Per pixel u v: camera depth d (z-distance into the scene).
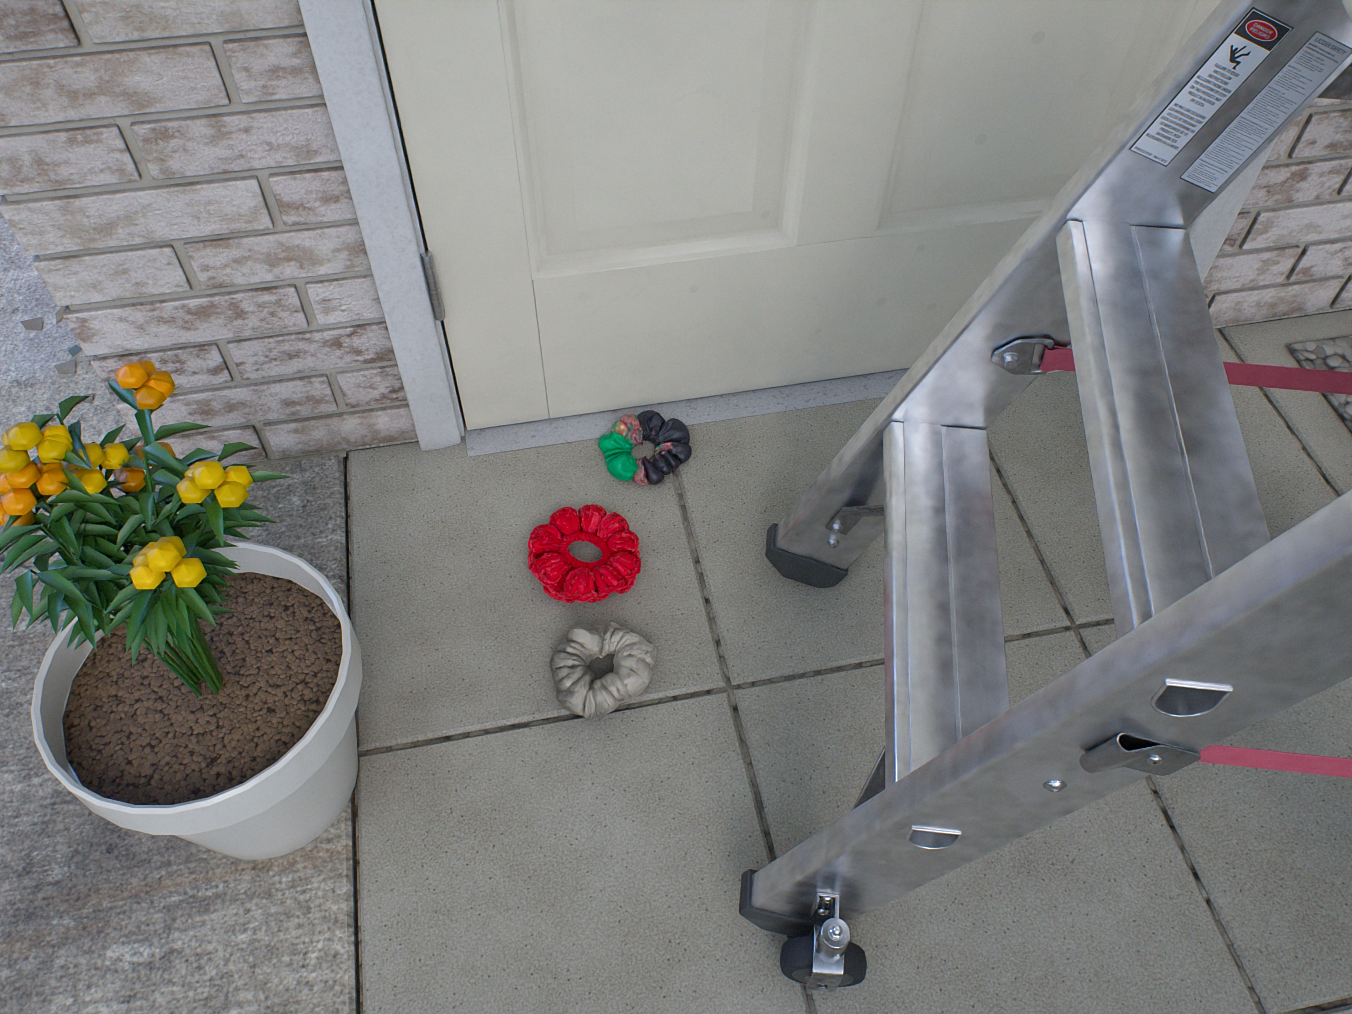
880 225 1.250
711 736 1.135
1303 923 1.027
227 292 1.139
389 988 0.982
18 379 1.428
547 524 1.262
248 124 0.990
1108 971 0.998
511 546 1.277
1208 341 0.740
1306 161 1.300
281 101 0.988
